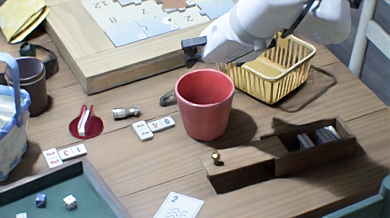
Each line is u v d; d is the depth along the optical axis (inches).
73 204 55.06
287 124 61.84
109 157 59.55
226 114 59.50
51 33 70.48
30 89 61.65
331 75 66.39
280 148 57.48
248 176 57.64
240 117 62.62
